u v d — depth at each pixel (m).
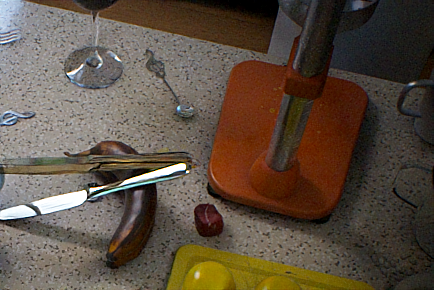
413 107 1.090
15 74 1.134
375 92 1.106
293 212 0.980
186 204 1.013
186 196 1.019
